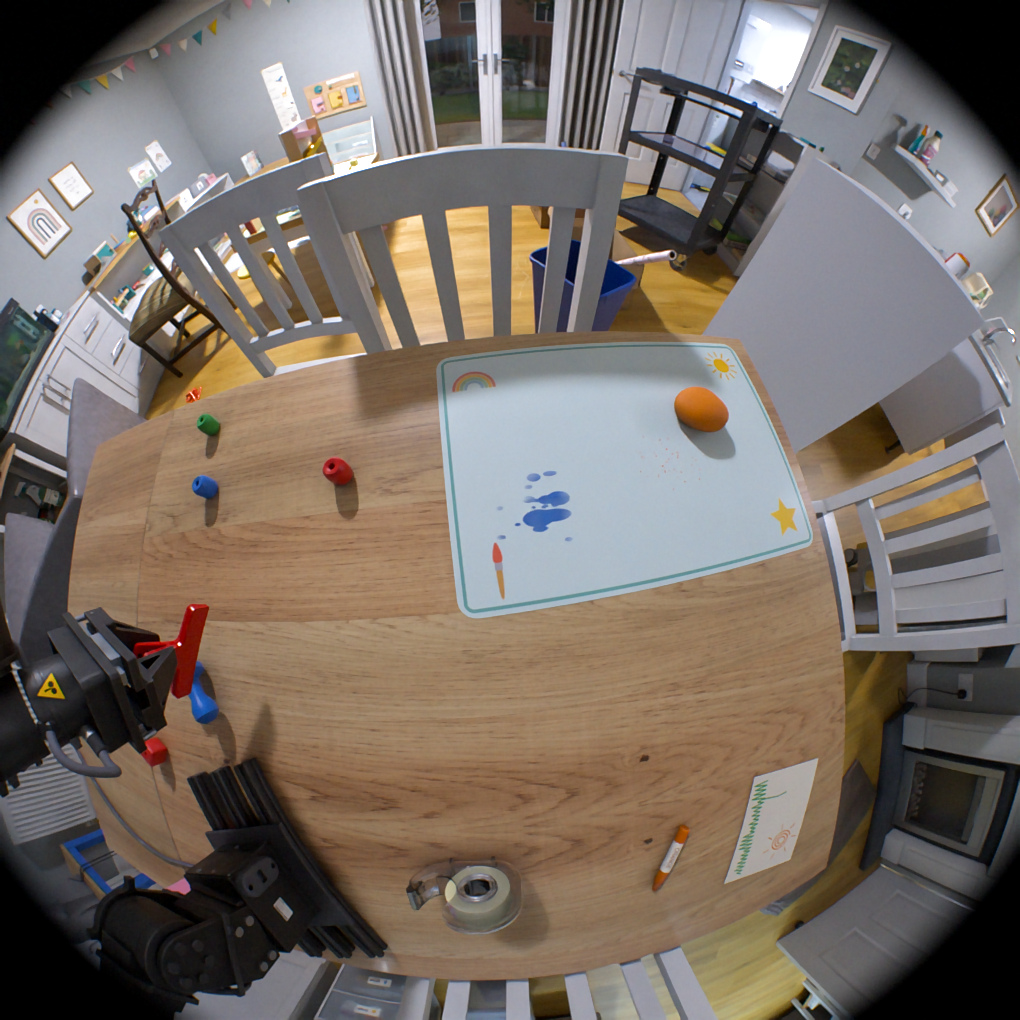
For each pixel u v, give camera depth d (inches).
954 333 8.36
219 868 4.42
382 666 9.69
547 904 6.86
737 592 10.29
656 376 12.99
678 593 10.34
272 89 35.58
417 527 11.09
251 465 11.91
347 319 23.45
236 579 10.46
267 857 5.69
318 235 10.89
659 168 52.21
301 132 24.64
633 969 6.17
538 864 7.52
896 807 20.60
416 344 19.52
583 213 56.73
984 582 11.55
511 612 10.15
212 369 51.74
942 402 28.05
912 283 9.78
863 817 23.09
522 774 8.64
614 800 8.26
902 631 23.36
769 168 34.77
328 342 51.84
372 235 12.33
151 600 10.02
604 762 8.71
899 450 46.20
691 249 51.21
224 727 8.66
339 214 10.48
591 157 9.31
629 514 11.11
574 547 10.77
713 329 31.69
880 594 17.25
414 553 10.81
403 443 12.08
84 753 6.63
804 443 28.80
